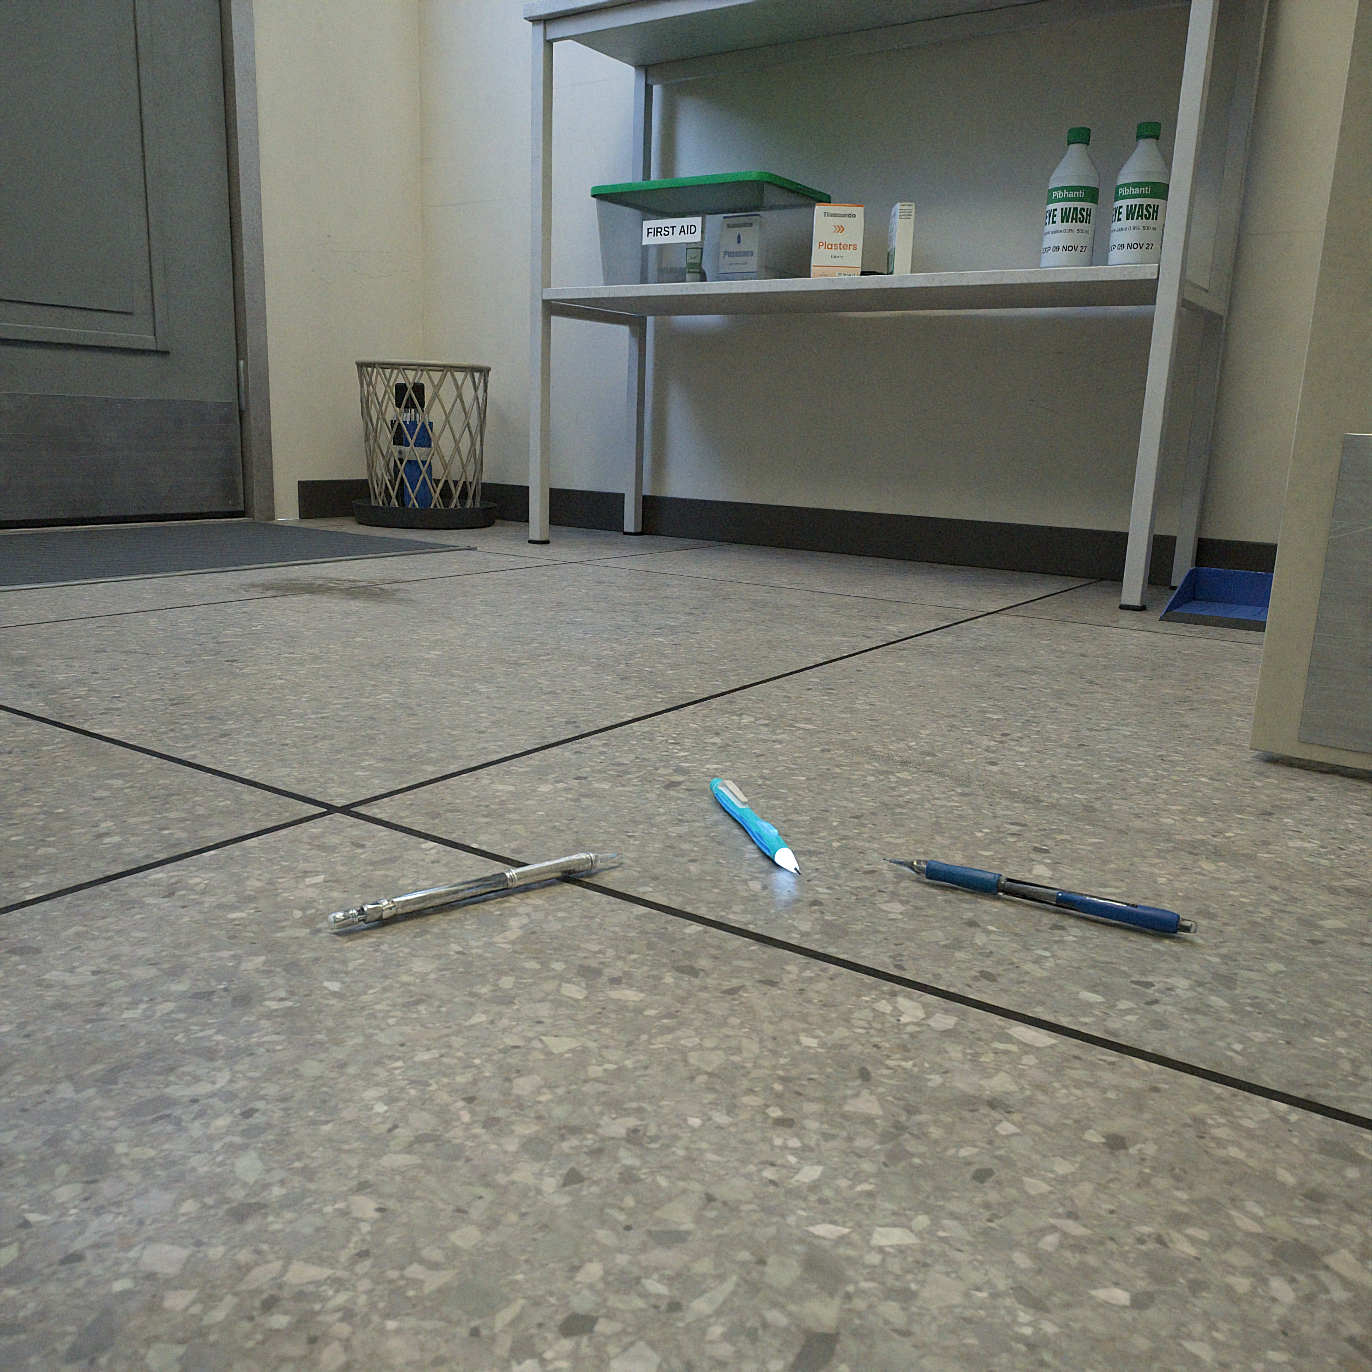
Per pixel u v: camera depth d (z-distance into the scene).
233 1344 0.279
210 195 2.142
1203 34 1.378
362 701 0.901
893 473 2.022
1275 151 1.635
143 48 1.995
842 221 1.713
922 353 1.959
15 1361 0.272
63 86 1.905
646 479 2.307
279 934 0.497
